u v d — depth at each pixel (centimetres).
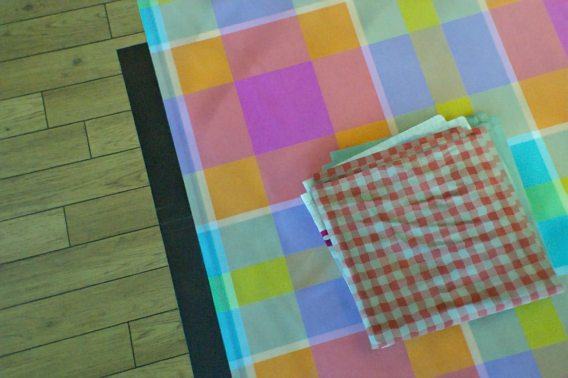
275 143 47.8
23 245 139.2
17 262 138.2
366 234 44.4
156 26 50.6
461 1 50.6
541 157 47.0
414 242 44.2
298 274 45.0
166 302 135.2
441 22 50.2
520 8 50.3
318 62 49.5
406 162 45.8
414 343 43.6
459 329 43.8
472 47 49.6
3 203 141.8
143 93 49.4
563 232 45.5
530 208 45.9
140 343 133.0
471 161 45.8
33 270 137.6
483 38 49.7
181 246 46.0
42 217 140.8
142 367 131.7
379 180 45.5
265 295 44.7
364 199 45.1
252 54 49.8
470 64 49.2
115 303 135.4
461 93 48.5
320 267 45.1
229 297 44.7
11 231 140.1
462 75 48.9
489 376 43.0
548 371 43.0
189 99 48.9
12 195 142.3
